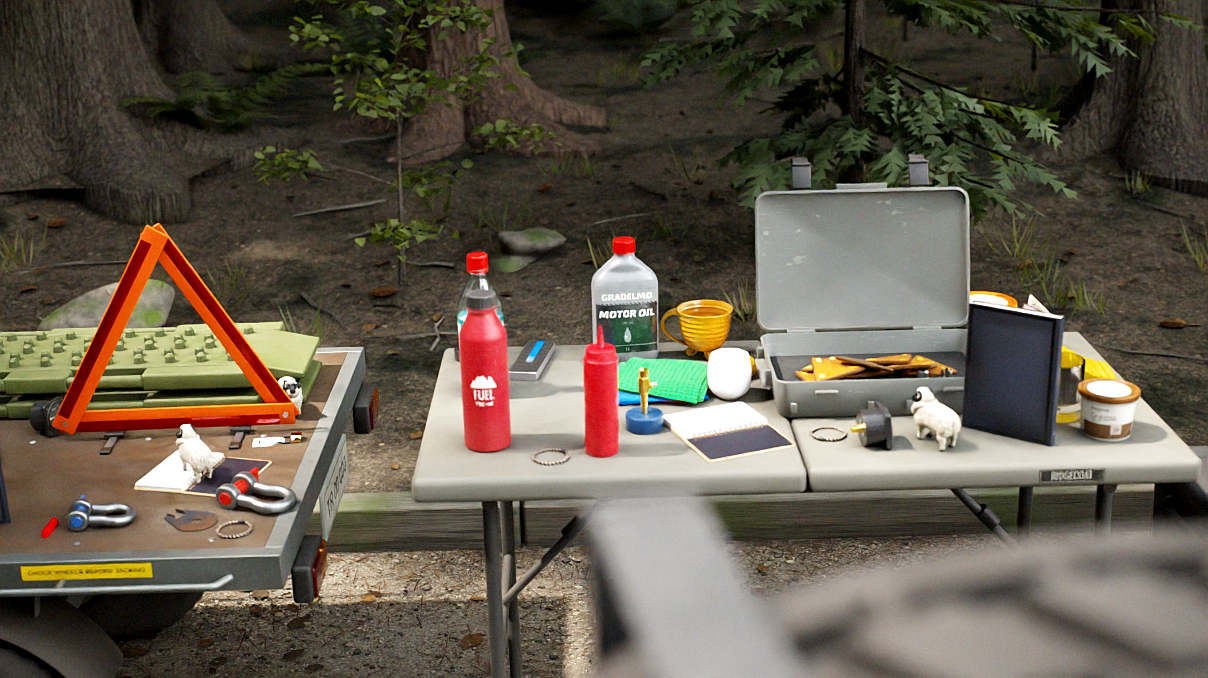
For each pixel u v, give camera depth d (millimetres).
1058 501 3662
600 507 517
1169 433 2370
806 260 2665
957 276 2670
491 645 2461
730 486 2275
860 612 449
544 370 2698
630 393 2538
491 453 2352
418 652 3225
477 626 3323
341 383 3020
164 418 2771
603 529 501
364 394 3122
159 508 2491
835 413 2457
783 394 2444
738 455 2320
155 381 2857
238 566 2326
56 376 2855
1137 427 2395
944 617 437
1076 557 483
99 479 2606
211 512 2472
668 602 454
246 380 2862
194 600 3255
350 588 3500
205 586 2298
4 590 2297
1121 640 422
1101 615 428
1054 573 473
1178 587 464
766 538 3680
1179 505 2592
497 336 2301
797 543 3666
